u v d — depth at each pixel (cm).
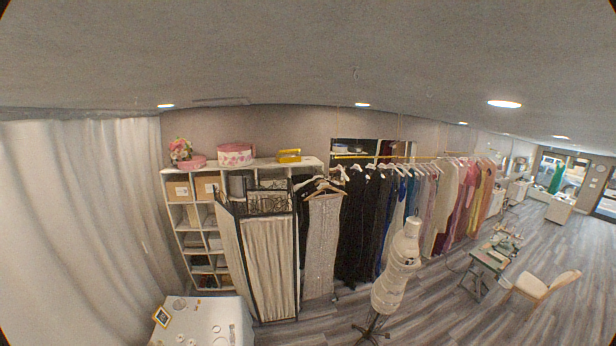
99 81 33.3
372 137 253.3
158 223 173.2
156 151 172.5
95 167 77.8
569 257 195.4
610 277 128.7
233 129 204.5
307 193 169.4
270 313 172.8
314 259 186.6
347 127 239.7
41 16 8.4
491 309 157.6
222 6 17.4
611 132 39.3
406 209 235.7
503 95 41.6
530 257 225.5
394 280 112.9
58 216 51.1
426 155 291.6
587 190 330.6
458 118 166.3
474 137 323.5
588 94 19.6
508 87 33.4
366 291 231.7
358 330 171.9
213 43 29.1
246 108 201.6
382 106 175.6
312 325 181.3
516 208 433.6
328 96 130.3
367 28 24.3
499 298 169.1
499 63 23.1
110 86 40.6
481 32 16.5
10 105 28.7
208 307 125.6
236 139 208.7
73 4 9.0
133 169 134.1
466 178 269.7
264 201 183.4
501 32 14.7
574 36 9.6
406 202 235.2
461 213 303.6
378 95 102.5
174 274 182.1
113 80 36.0
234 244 140.0
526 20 11.0
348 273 244.8
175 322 103.3
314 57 42.4
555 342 92.3
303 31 27.3
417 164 237.6
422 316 176.9
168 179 175.0
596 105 22.4
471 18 14.5
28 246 34.3
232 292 219.9
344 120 235.9
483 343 121.3
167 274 172.6
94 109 74.0
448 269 249.7
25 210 35.4
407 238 107.3
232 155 174.3
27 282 31.8
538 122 67.0
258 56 40.6
